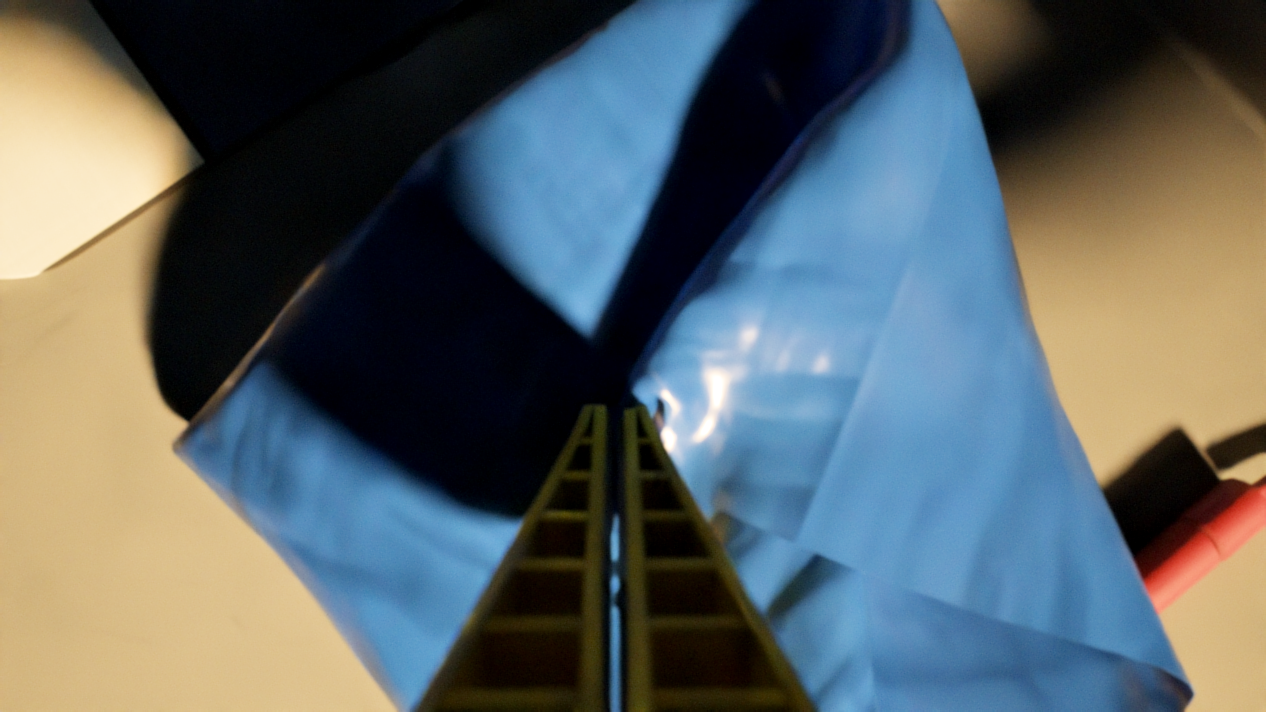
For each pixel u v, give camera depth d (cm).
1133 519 19.3
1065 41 22.0
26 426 19.6
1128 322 20.4
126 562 19.0
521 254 16.6
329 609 15.3
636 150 18.0
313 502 15.1
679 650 10.0
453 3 22.0
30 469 19.4
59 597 18.8
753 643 9.9
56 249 20.4
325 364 15.5
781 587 15.8
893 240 16.3
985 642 17.8
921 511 16.1
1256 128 21.5
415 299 15.9
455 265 16.2
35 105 21.3
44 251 20.4
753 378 16.4
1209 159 21.3
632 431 14.8
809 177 16.4
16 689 18.3
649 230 17.9
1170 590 17.9
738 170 19.2
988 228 17.3
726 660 10.1
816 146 16.6
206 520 19.2
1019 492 16.4
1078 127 21.5
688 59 19.0
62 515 19.2
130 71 21.5
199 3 21.9
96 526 19.1
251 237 20.7
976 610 15.7
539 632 9.9
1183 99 21.7
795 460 16.4
